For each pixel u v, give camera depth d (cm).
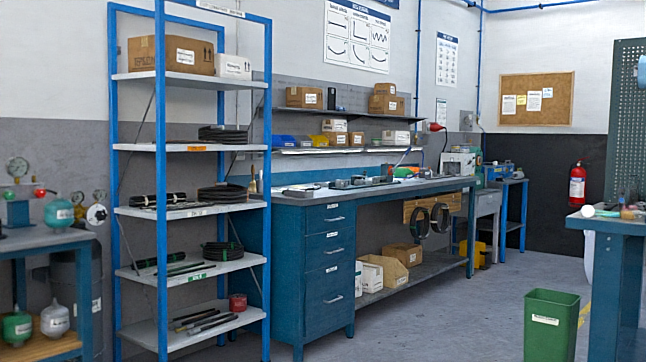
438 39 528.0
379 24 443.0
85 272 195.1
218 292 318.3
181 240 299.9
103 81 257.5
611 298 233.4
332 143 378.8
